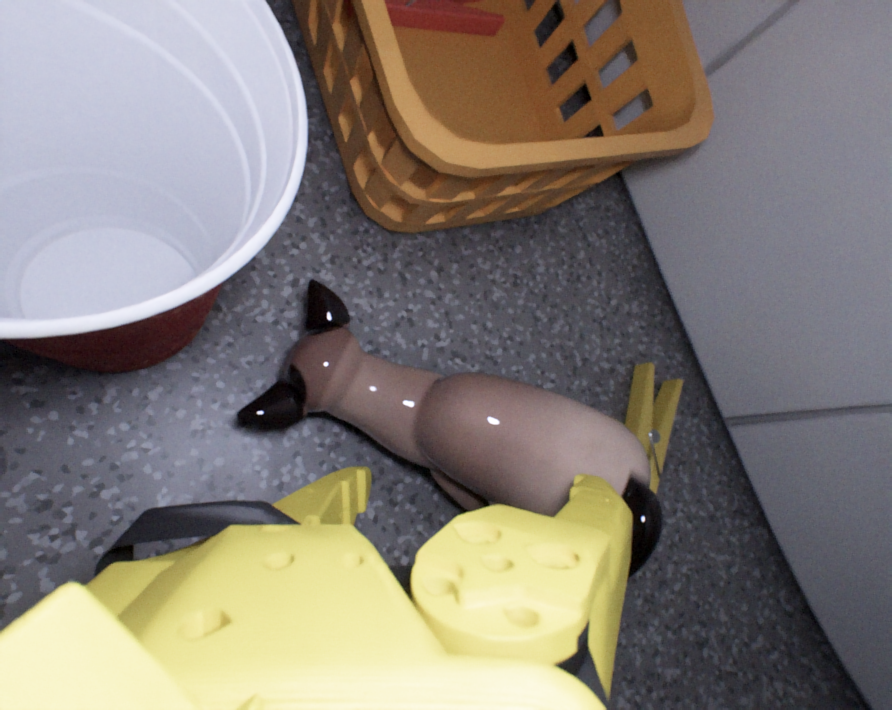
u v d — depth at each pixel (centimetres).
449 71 24.3
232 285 18.9
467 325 22.4
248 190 11.3
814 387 22.9
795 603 26.6
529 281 24.3
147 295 17.6
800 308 22.4
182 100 12.1
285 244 20.0
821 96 19.9
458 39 24.9
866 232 19.9
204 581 5.8
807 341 22.5
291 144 9.3
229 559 6.2
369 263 21.2
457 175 16.4
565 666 5.4
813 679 25.9
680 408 26.4
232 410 18.0
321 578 5.8
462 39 25.0
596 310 25.5
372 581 5.7
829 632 26.2
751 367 24.9
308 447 18.8
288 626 5.1
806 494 24.6
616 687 21.7
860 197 19.8
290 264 19.9
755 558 26.2
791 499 25.3
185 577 6.1
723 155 23.1
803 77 20.2
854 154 19.6
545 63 25.0
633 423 24.1
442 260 22.6
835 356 21.9
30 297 16.4
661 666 22.8
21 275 16.3
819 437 23.4
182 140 13.3
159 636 5.0
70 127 13.6
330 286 20.3
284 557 6.3
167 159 14.3
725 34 21.9
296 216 20.4
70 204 16.1
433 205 18.8
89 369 15.9
